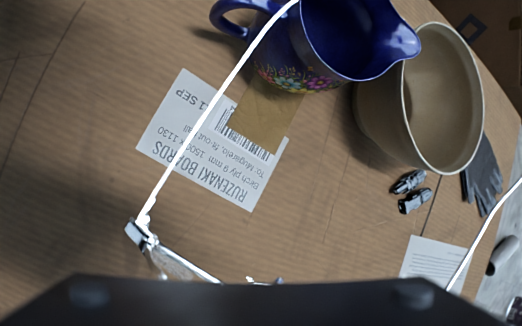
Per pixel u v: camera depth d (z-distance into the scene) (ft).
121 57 0.915
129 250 0.969
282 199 1.203
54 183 0.852
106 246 0.935
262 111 1.139
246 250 1.152
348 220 1.352
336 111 1.284
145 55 0.948
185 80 1.012
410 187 1.435
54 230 0.857
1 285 0.763
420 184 1.551
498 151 1.943
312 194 1.260
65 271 0.875
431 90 1.358
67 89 0.849
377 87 1.050
